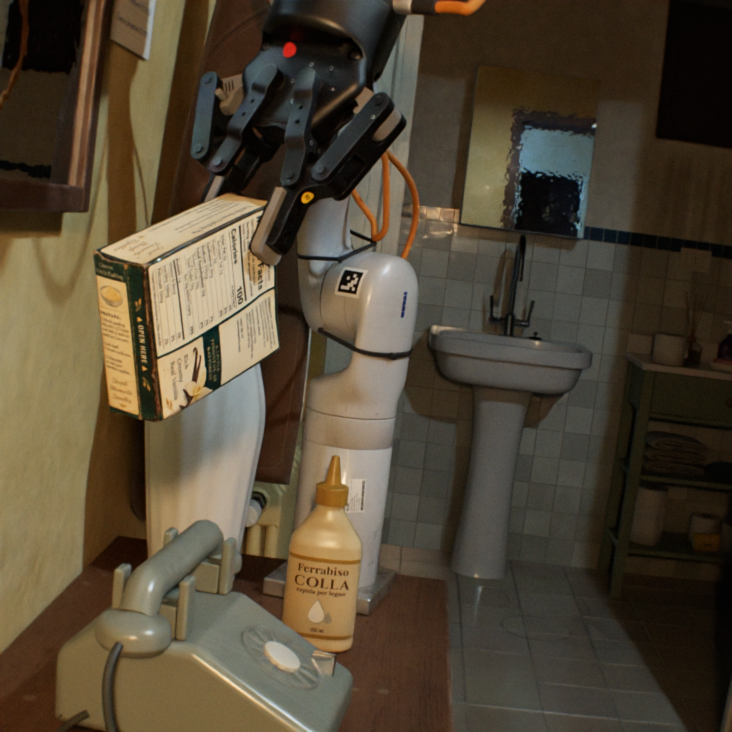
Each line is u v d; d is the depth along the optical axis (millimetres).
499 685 3022
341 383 1109
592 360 4147
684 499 4184
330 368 2374
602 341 4137
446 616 1144
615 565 3891
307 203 618
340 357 2370
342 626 1004
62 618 1006
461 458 4218
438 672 991
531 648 3330
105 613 743
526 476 4211
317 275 1126
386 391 1126
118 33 1044
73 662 780
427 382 4194
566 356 3716
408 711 902
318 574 995
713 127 4198
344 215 1135
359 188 2327
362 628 1081
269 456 1296
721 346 4007
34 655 915
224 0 1264
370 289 1092
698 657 3373
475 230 4120
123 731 780
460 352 3736
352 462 1121
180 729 771
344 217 1137
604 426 4171
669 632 3585
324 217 1107
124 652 721
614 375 4148
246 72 653
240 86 660
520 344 4036
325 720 784
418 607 1161
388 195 1119
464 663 3159
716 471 3941
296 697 788
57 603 1042
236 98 663
